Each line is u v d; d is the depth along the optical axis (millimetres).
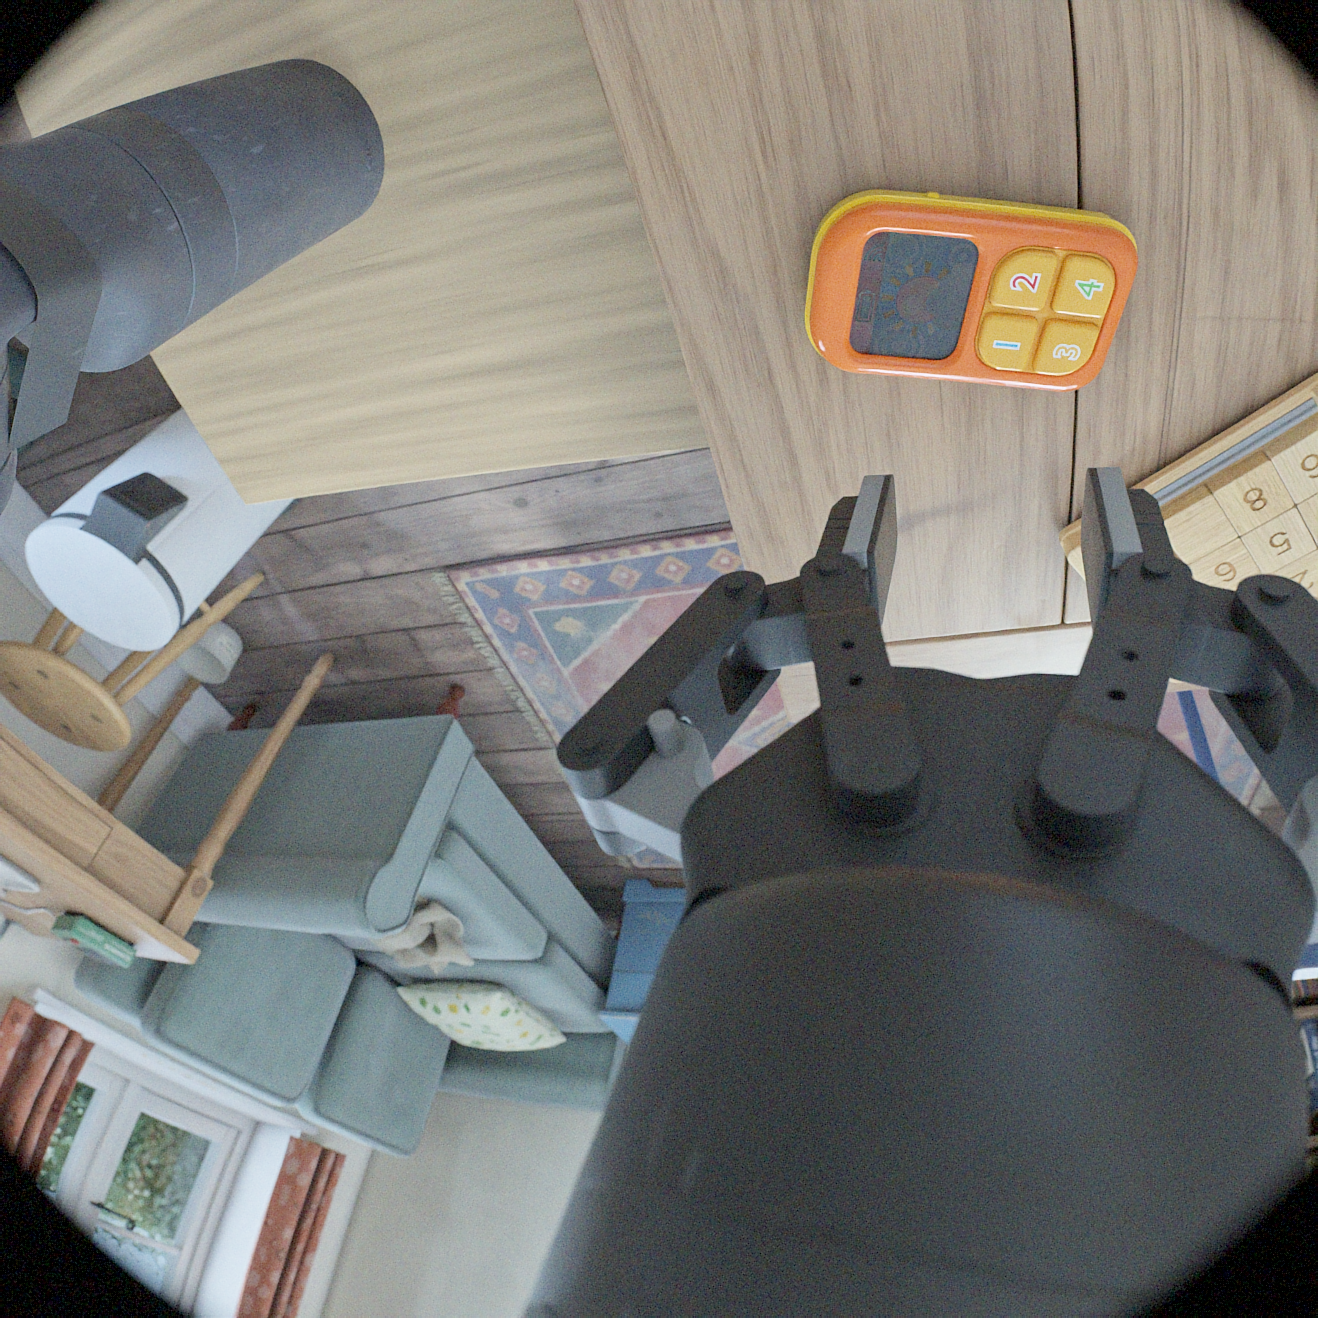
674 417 463
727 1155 52
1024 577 410
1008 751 104
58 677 1189
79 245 198
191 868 1330
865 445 368
